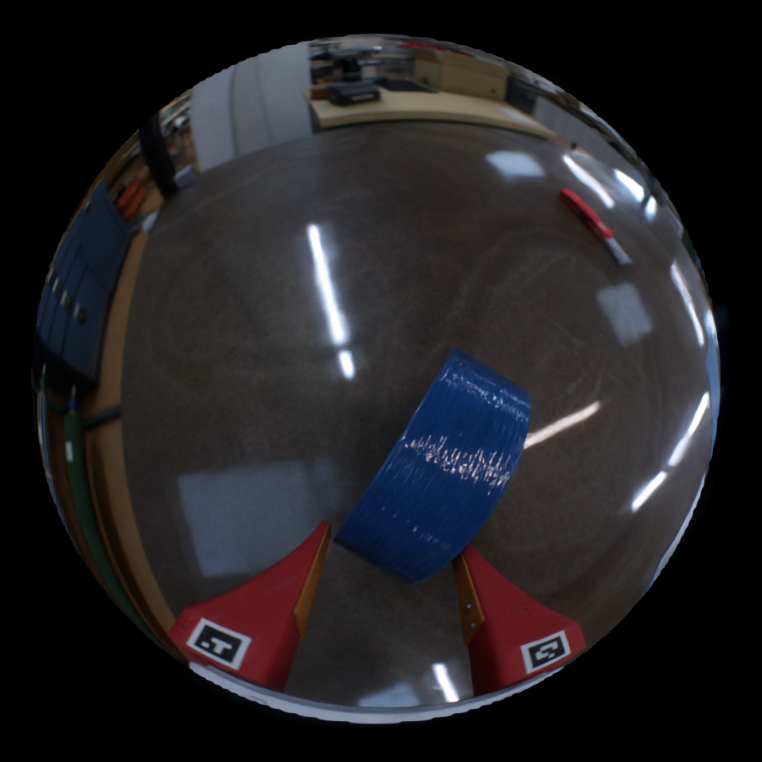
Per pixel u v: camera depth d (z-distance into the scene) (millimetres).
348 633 190
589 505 222
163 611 679
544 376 267
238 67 366
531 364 271
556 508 224
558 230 340
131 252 1350
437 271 306
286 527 225
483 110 499
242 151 988
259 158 409
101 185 646
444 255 314
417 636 188
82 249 740
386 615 197
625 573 181
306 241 323
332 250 317
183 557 208
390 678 166
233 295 300
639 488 220
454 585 206
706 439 217
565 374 267
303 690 151
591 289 305
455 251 316
